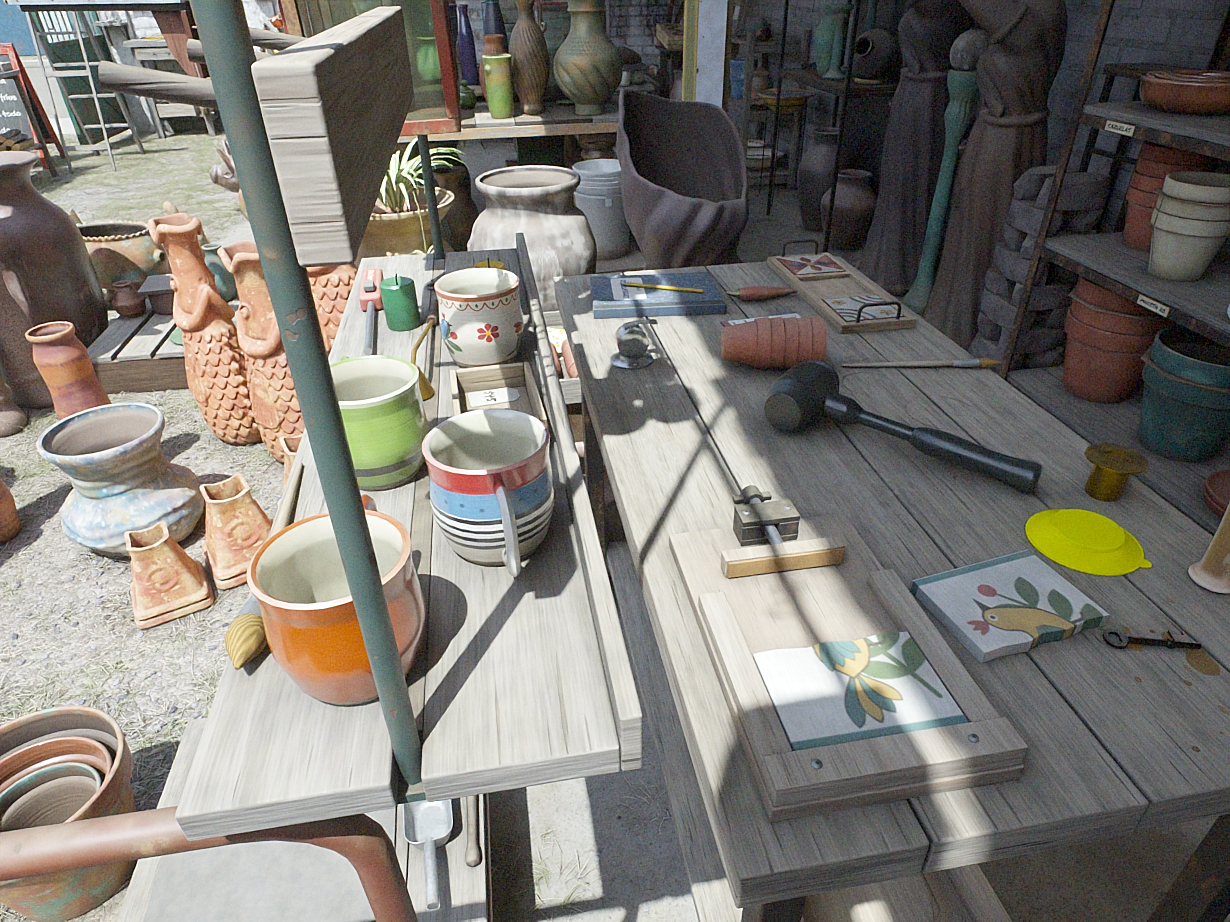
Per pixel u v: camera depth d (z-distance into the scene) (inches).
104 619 77.03
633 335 45.73
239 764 15.68
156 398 117.20
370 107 13.14
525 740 16.06
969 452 35.29
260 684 17.44
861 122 173.65
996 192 110.91
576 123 131.42
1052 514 32.70
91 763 54.92
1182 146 77.88
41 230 115.85
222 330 96.87
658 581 30.19
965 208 114.87
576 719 16.49
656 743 54.29
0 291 106.58
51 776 54.47
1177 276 84.97
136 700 68.35
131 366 116.37
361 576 13.10
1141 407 100.23
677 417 41.15
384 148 14.49
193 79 12.38
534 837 56.91
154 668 71.47
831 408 38.42
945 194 130.34
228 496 81.89
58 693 68.65
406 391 22.57
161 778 61.66
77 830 16.11
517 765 15.64
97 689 69.47
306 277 10.53
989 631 26.90
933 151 135.74
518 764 15.64
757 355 44.16
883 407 41.72
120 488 80.80
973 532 32.47
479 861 44.89
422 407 23.77
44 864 15.85
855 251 171.50
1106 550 30.41
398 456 23.11
